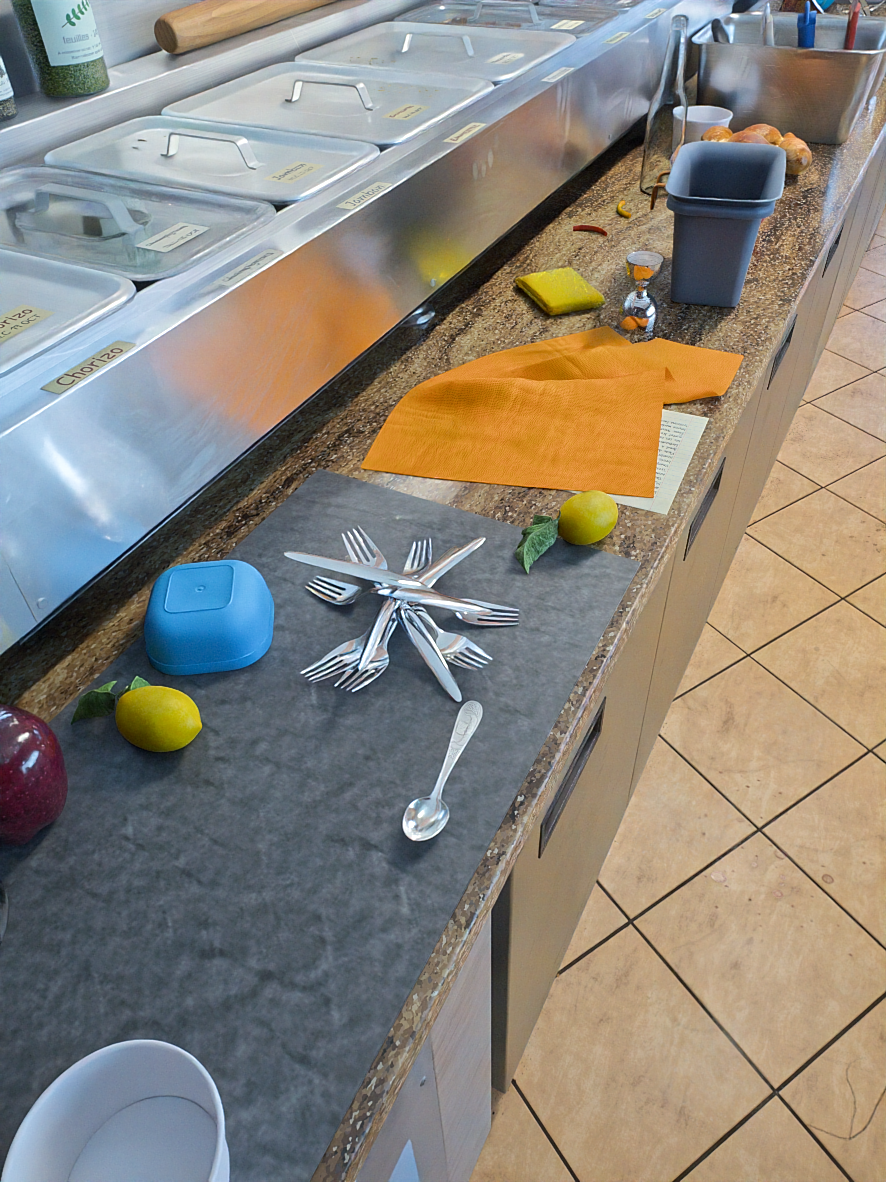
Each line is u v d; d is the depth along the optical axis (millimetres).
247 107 1024
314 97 1059
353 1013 481
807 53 1471
